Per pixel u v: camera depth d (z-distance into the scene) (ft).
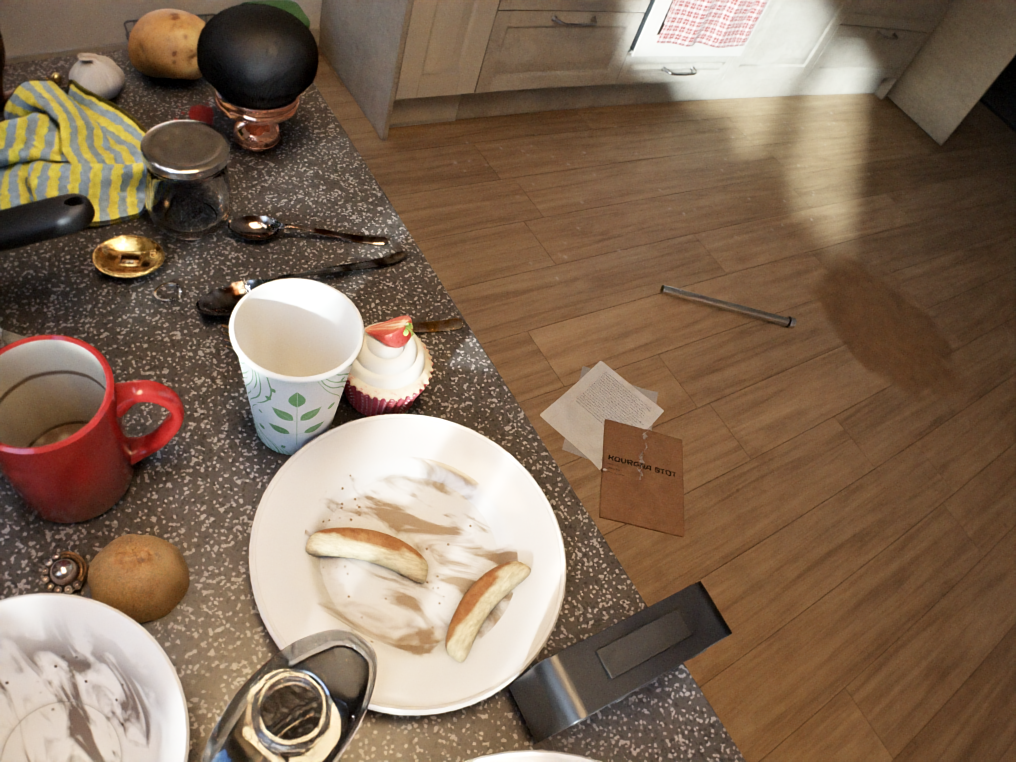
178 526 1.433
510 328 6.121
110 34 6.463
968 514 6.462
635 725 1.466
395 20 6.197
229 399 1.637
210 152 1.725
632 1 7.237
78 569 1.302
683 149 8.733
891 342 7.673
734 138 9.319
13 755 1.085
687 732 1.487
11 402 1.287
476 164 7.327
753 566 5.415
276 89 1.876
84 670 1.164
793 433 6.381
